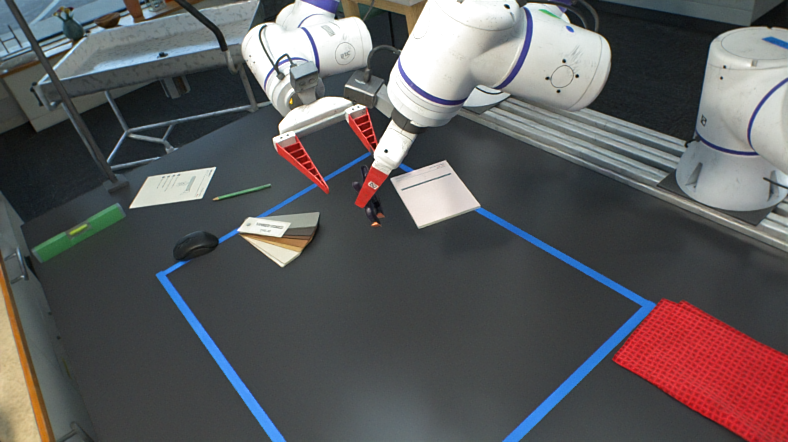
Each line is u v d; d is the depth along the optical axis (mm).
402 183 1373
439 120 705
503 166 1367
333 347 1025
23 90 3842
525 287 1055
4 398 1011
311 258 1227
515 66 636
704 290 977
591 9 732
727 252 1034
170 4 4311
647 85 3015
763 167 1004
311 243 1267
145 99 4101
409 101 682
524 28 625
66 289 1294
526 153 1392
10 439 937
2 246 1609
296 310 1113
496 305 1034
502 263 1114
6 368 1070
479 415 870
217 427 935
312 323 1079
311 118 956
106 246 1400
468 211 1255
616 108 2892
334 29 1063
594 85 668
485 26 589
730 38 976
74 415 1253
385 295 1103
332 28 1063
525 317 1001
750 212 1038
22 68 3773
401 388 932
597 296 1009
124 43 2873
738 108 929
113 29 2829
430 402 902
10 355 1096
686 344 895
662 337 913
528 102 1531
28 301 1505
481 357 952
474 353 960
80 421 1271
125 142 3601
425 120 700
